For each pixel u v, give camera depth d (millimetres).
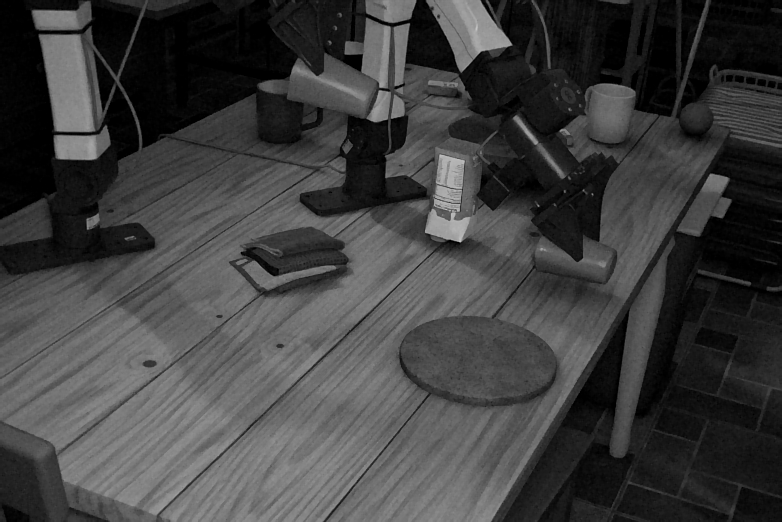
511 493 1171
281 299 1480
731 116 3426
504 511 1162
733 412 2719
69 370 1293
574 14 2570
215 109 4316
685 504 2387
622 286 1591
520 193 1861
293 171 1868
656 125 2221
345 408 1269
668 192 1916
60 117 1442
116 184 1486
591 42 2581
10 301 1420
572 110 1420
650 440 2587
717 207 2518
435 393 1306
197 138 1965
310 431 1224
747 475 2496
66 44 1396
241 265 1547
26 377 1273
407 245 1653
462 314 1482
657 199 1885
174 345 1358
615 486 2423
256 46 5093
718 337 3042
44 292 1447
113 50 4117
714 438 2614
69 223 1503
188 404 1251
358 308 1474
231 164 1873
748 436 2633
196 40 4696
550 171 1474
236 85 4588
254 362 1339
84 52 1396
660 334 2546
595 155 1495
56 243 1525
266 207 1732
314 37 1338
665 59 4927
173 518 1082
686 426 2649
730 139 3280
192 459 1165
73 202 1477
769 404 2763
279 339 1390
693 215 2457
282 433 1217
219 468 1155
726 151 3290
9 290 1444
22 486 915
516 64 1496
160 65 2759
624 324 2568
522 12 6033
